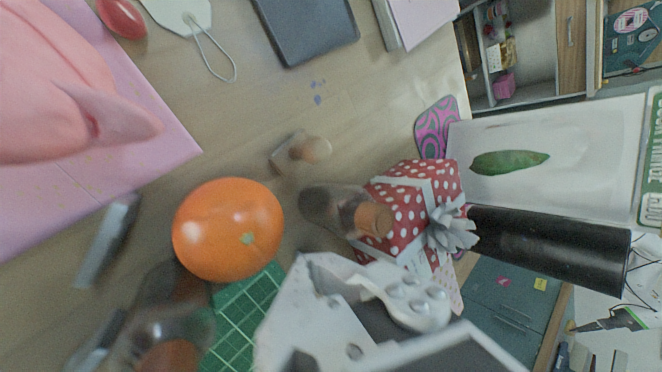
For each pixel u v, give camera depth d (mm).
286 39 210
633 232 898
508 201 292
